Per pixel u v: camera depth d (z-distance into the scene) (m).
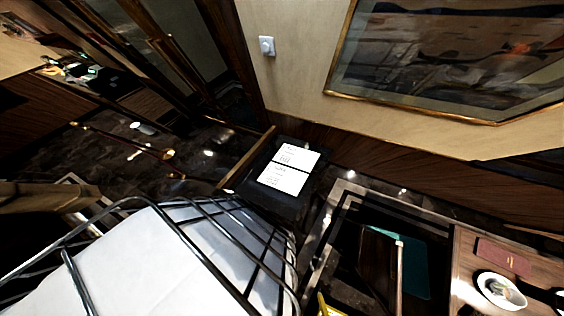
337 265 1.235
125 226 0.519
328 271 1.218
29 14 1.211
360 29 0.429
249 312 0.349
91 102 2.582
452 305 0.598
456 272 0.651
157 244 0.482
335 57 0.526
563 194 0.707
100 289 0.422
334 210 1.474
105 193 1.791
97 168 2.014
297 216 1.471
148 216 0.549
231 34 0.617
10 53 1.803
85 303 0.399
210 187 1.722
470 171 0.828
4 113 1.972
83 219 1.633
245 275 0.496
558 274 0.622
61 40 1.418
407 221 1.370
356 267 0.908
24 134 2.189
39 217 1.454
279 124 1.284
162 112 1.968
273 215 1.495
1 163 2.157
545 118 0.456
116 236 0.499
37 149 2.323
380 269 0.700
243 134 2.143
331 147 1.293
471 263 0.663
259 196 0.715
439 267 1.176
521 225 1.209
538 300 0.559
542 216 0.959
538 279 0.619
